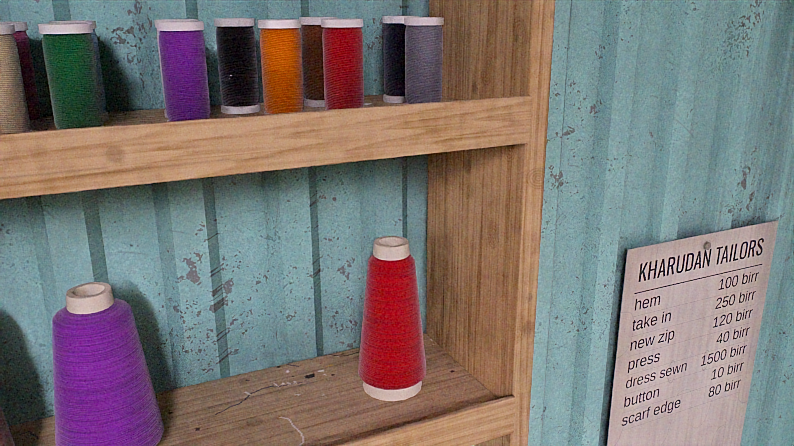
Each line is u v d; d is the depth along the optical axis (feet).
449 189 1.662
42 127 1.232
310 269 1.704
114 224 1.507
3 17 1.299
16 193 0.981
